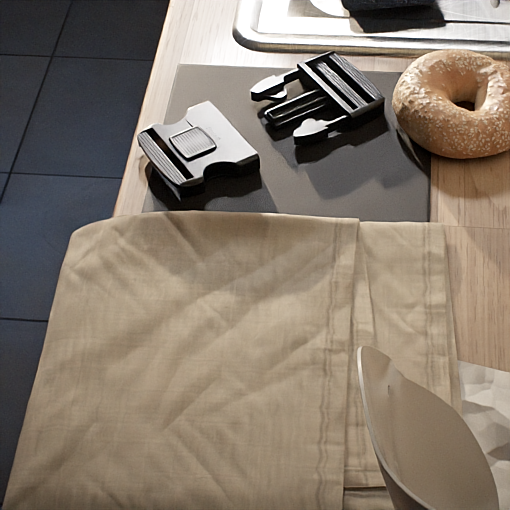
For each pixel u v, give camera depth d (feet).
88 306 2.313
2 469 5.591
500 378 2.180
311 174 2.549
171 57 2.845
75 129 7.178
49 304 6.260
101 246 2.421
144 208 2.499
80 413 2.145
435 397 1.968
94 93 7.397
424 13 2.947
